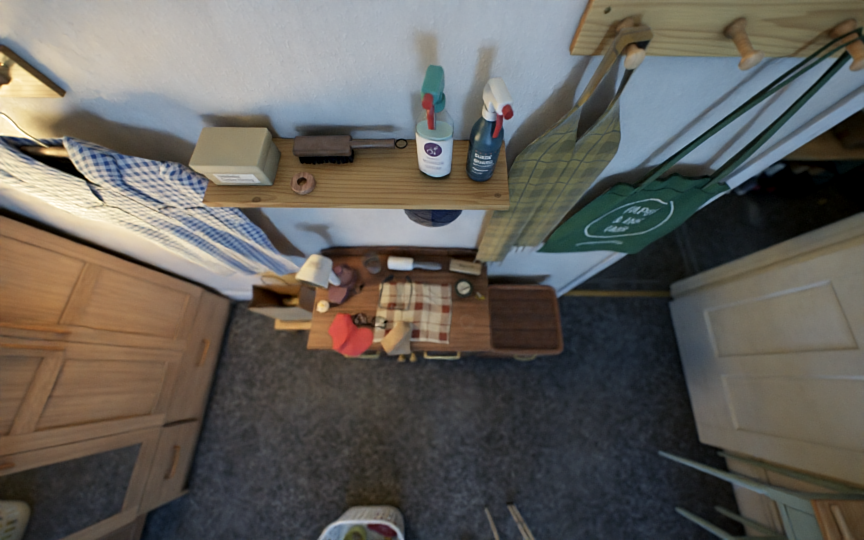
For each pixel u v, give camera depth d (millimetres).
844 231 1138
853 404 1067
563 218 920
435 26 414
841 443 1098
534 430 1697
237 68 475
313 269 891
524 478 1617
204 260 1067
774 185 2170
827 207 2200
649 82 489
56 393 1025
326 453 1657
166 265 1384
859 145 1784
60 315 1033
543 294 1399
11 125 593
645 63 459
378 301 1132
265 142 539
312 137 568
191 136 615
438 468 1633
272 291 1520
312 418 1717
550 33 420
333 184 576
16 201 865
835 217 2171
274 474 1623
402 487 1603
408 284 1153
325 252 1172
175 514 1562
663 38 411
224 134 538
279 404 1742
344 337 1073
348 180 579
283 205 569
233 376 1795
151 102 538
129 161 563
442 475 1622
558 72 475
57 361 1022
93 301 1132
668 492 1596
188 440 1566
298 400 1750
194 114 562
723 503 1579
